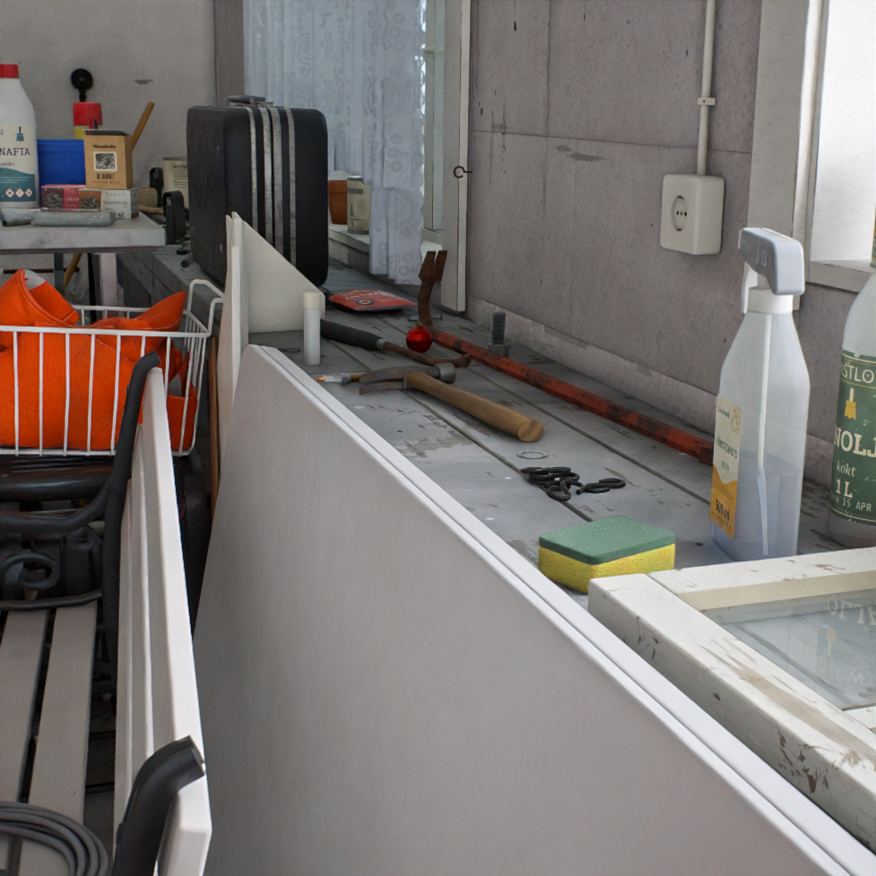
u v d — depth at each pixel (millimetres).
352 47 2473
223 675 1759
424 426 1545
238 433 1851
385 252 2469
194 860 737
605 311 1792
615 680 799
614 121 1731
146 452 1641
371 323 2242
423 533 1128
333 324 2076
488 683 967
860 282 1261
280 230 2479
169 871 737
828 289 1315
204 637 1899
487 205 2184
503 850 911
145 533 1481
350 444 1354
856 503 1125
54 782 1474
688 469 1380
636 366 1724
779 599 968
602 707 808
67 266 4532
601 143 1774
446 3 2253
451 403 1621
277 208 2468
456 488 1302
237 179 2435
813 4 1285
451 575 1059
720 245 1498
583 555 1022
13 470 2099
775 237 1057
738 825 665
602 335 1806
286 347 1991
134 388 1910
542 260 1984
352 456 1343
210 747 1780
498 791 930
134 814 753
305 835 1337
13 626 1910
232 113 2423
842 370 1129
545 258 1973
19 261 4481
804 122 1311
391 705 1151
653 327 1667
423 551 1123
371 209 2503
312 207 2489
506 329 2145
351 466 1342
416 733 1088
